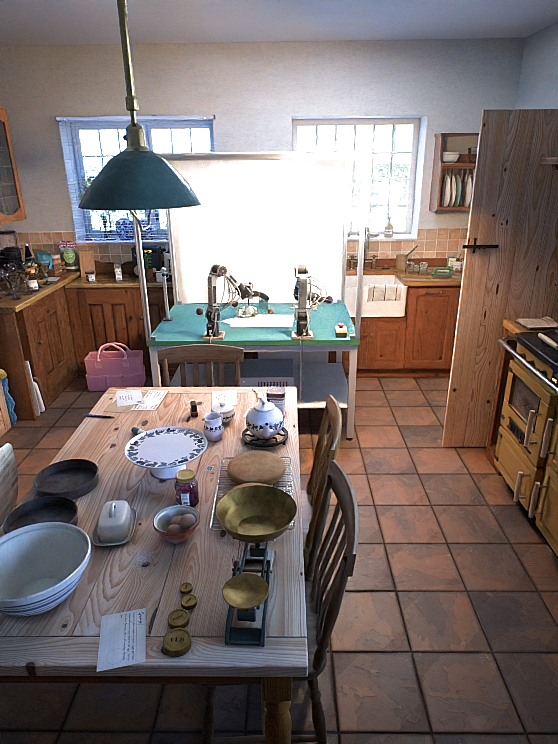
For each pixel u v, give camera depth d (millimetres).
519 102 4163
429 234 4617
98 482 1782
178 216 3902
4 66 4174
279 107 4260
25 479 3166
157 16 3332
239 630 1201
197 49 4113
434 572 2421
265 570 1282
